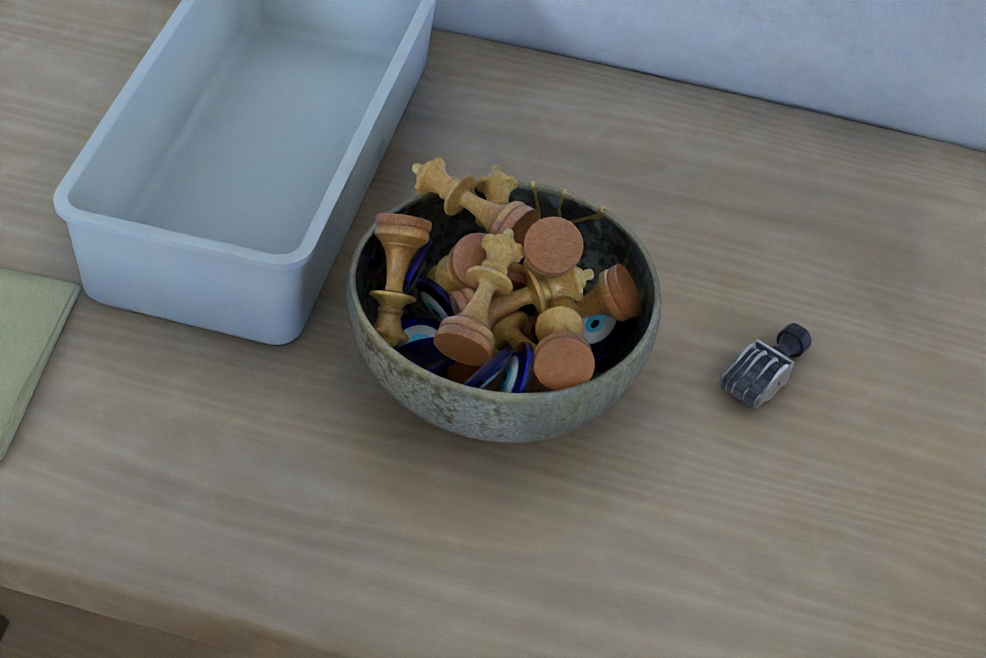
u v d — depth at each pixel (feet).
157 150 3.226
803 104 3.575
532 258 2.738
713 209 3.323
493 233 2.833
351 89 3.472
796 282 3.201
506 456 2.857
